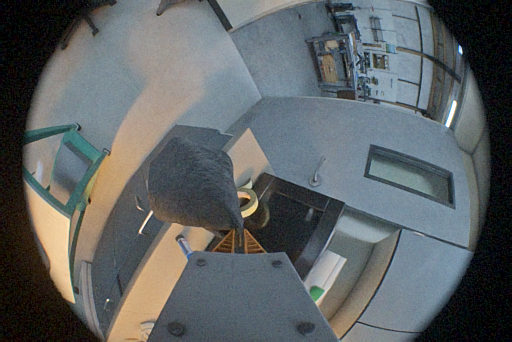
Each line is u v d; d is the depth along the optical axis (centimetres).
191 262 6.8
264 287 5.4
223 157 34.2
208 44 96.3
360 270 44.9
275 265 7.2
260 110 140.4
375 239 50.4
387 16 146.3
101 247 47.5
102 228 64.0
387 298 16.3
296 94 216.0
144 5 37.2
